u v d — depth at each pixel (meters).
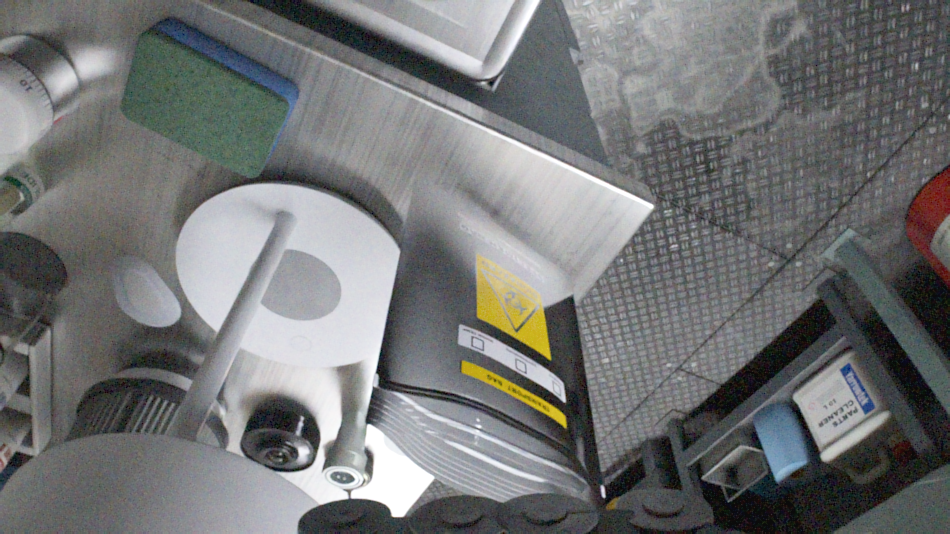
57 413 0.619
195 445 0.256
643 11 1.192
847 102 1.296
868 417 1.393
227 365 0.318
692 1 1.176
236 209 0.429
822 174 1.413
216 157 0.384
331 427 0.616
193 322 0.525
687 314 1.712
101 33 0.365
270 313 0.492
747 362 1.833
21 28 0.363
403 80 0.394
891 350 1.788
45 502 0.232
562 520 0.094
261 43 0.369
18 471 0.261
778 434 1.609
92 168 0.428
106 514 0.225
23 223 0.461
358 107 0.395
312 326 0.500
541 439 0.294
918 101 1.286
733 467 1.882
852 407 1.443
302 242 0.446
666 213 1.498
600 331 1.763
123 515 0.226
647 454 2.057
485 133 0.404
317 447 0.611
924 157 1.373
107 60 0.376
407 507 0.713
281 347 0.517
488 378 0.301
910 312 1.310
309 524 0.098
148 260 0.482
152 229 0.462
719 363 1.839
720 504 1.982
